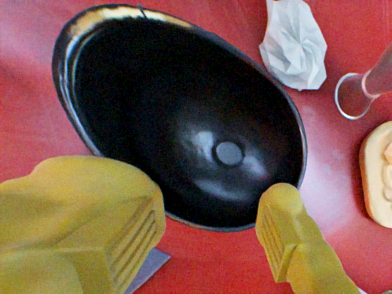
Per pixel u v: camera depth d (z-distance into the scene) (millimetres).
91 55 142
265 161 225
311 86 223
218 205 211
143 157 179
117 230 70
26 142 200
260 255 265
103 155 143
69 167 78
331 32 236
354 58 247
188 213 179
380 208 265
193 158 207
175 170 198
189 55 167
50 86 196
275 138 217
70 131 201
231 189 222
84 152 204
